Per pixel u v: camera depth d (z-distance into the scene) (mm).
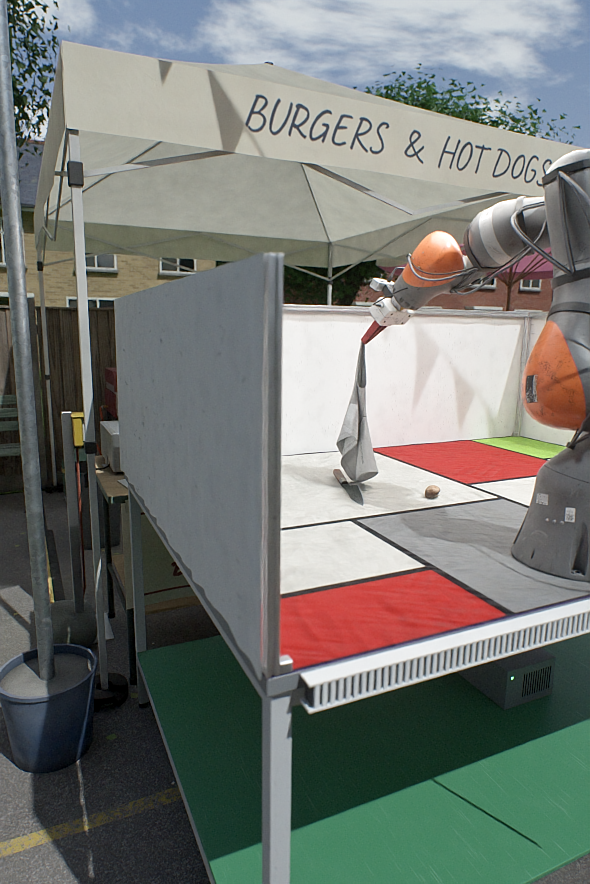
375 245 4874
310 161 2078
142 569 1995
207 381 929
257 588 768
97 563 2024
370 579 1107
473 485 1792
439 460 2134
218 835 1303
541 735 1640
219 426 895
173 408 1168
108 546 2673
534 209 1273
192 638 2571
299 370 2157
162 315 1195
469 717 1715
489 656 918
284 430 2172
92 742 1915
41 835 1557
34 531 1724
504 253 1318
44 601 1774
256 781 1462
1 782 1739
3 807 1648
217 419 903
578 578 1106
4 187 1535
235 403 807
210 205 4579
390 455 2210
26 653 1927
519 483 1822
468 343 2458
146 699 2090
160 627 2663
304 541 1302
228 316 806
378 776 1483
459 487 1768
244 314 756
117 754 1863
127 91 1783
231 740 1608
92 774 1777
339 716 1714
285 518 1459
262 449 722
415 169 2264
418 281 1483
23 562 3377
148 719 2033
